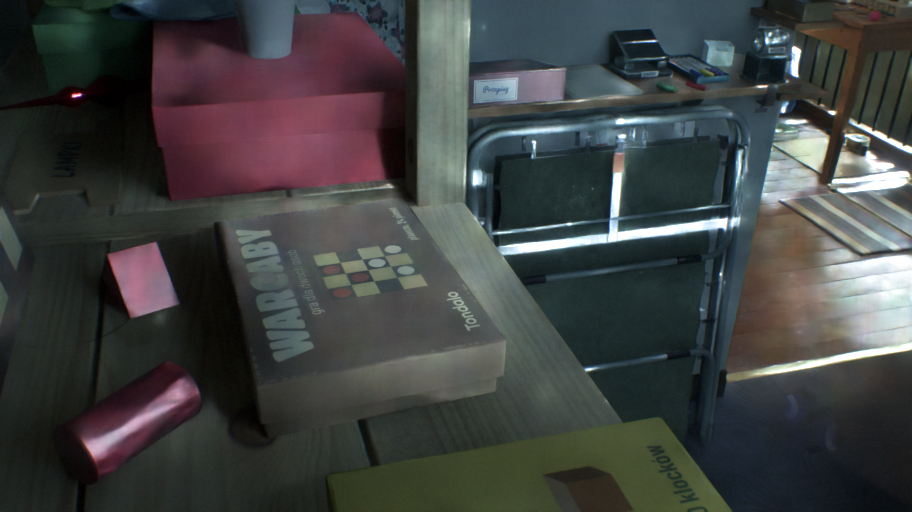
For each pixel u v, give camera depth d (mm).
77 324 542
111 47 918
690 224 2067
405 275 531
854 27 3722
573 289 2051
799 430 2475
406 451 445
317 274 530
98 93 880
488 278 603
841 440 2441
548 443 381
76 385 488
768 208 3793
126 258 559
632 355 2177
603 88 1806
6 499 410
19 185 715
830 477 2307
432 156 688
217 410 471
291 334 472
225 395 483
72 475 425
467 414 472
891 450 2408
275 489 419
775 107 2183
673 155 1995
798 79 2071
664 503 351
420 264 544
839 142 3924
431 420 467
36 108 893
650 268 2092
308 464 435
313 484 423
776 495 2244
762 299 3111
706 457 2367
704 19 2007
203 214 683
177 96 686
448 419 468
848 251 3452
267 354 455
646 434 388
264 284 518
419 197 702
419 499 350
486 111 1693
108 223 666
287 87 712
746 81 1878
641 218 2032
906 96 5541
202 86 710
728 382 2670
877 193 3932
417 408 476
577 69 1924
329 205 702
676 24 1993
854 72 3758
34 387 485
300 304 499
